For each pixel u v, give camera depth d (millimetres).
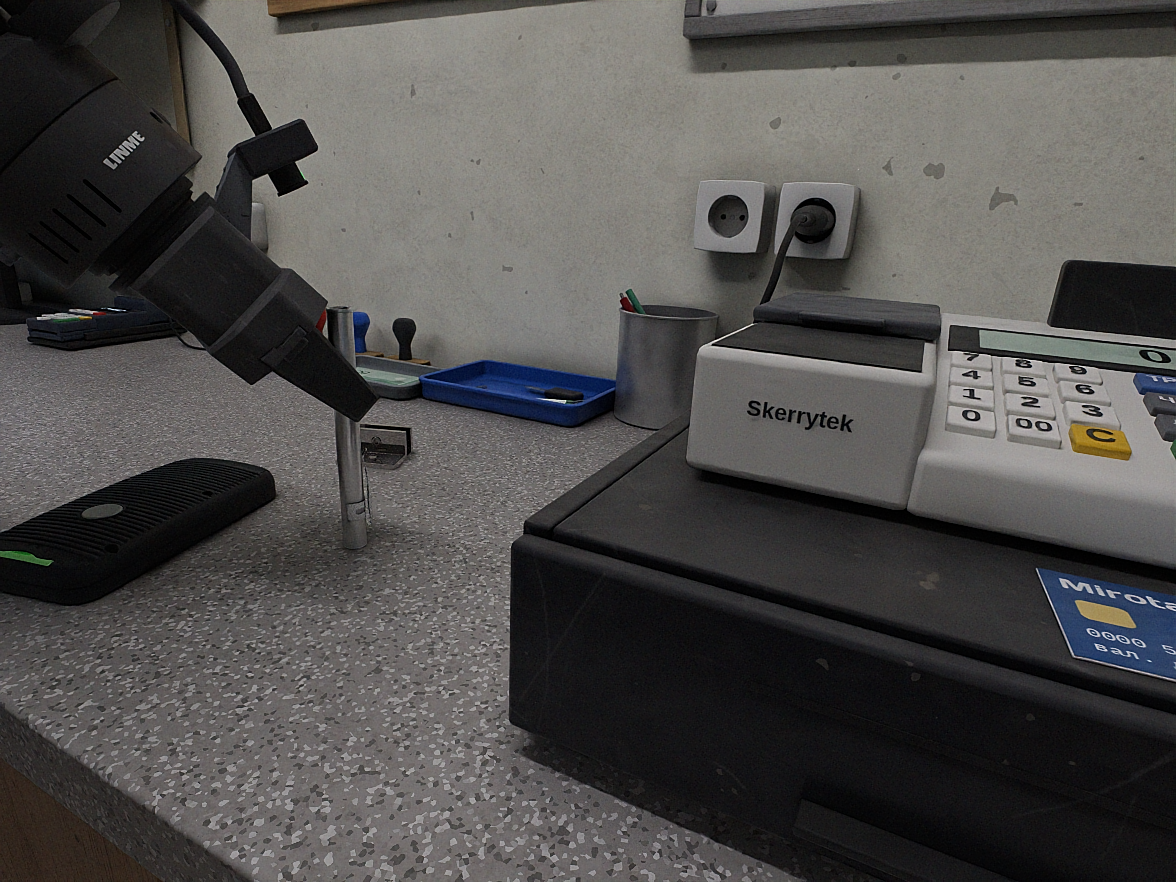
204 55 957
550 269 795
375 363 863
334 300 968
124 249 289
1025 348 320
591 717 233
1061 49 532
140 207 276
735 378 264
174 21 957
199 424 622
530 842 221
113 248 287
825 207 613
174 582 361
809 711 194
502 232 812
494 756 256
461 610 351
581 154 740
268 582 367
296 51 880
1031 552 234
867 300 409
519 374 828
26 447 543
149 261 293
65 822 389
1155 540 215
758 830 230
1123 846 164
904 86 587
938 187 596
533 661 239
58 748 251
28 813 418
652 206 719
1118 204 542
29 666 290
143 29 1000
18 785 412
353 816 227
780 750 202
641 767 229
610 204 740
